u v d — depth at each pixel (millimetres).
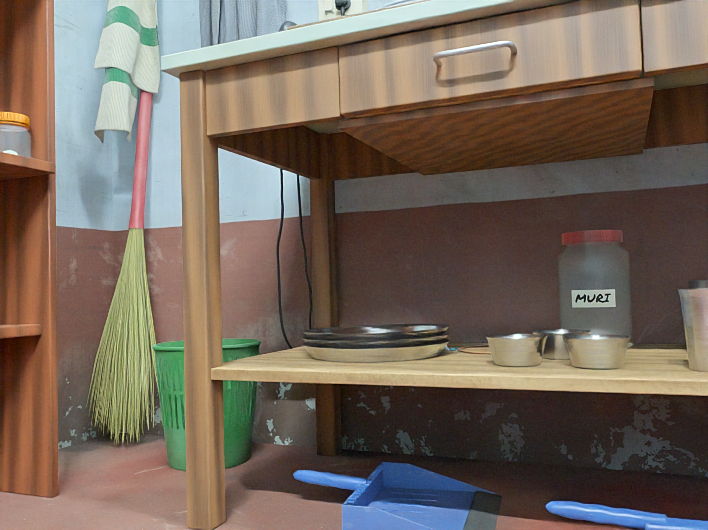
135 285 1599
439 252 1406
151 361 1701
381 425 1447
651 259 1242
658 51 770
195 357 1005
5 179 1235
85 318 1660
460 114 895
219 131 1011
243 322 1595
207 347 1000
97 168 1720
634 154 1207
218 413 1019
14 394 1218
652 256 1242
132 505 1123
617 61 784
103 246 1729
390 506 1070
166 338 1684
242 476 1283
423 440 1408
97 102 1731
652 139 1198
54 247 1205
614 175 1272
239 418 1357
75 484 1261
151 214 1715
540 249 1323
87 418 1652
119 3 1625
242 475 1290
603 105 870
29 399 1203
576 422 1287
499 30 841
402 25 873
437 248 1408
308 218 1532
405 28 884
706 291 801
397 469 1172
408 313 1429
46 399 1186
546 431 1309
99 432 1687
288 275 1549
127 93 1595
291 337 1541
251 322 1586
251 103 990
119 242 1754
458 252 1389
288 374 952
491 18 845
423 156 1171
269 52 957
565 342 896
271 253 1569
